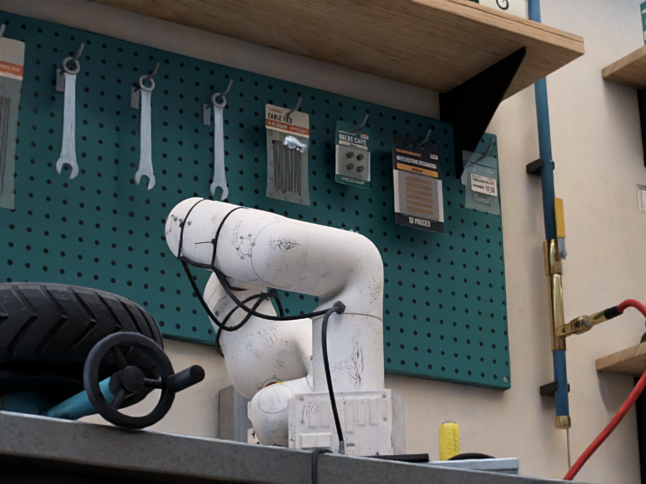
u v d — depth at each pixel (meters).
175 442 1.441
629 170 2.905
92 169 2.282
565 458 2.621
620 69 2.902
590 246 2.794
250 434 2.260
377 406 1.741
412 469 1.571
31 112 2.256
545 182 2.723
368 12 2.437
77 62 2.273
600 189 2.849
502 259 2.647
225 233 1.850
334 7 2.420
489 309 2.600
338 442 1.733
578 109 2.880
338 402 1.746
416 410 2.487
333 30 2.491
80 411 1.494
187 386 1.418
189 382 1.409
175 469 1.433
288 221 1.821
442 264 2.575
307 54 2.567
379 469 1.550
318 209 2.475
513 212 2.719
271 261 1.795
